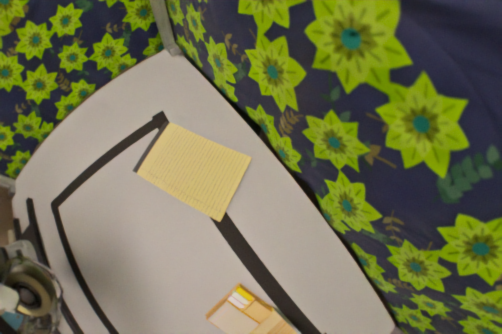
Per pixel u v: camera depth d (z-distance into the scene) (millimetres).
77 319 181
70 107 340
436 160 82
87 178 292
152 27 337
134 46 351
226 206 279
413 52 60
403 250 152
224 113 353
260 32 172
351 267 265
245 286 253
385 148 131
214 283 252
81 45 234
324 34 110
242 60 240
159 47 406
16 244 155
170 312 227
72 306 191
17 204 241
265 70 218
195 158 312
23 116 207
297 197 305
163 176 297
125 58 367
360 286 251
